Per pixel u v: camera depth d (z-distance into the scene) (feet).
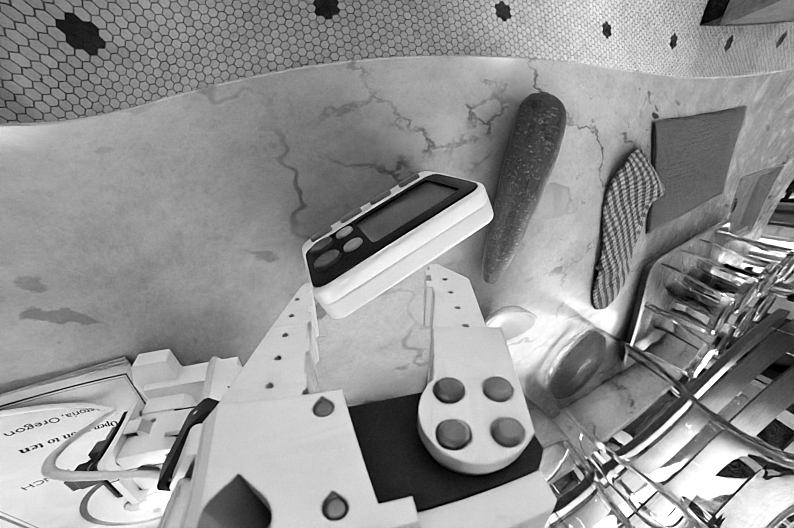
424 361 0.939
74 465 0.627
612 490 1.122
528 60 0.715
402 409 0.207
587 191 0.951
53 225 0.469
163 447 0.469
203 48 2.500
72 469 0.629
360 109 0.626
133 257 0.550
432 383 0.198
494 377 0.196
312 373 0.284
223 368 0.566
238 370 0.591
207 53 2.534
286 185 0.627
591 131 0.873
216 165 0.561
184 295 0.620
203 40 2.471
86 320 0.545
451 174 0.754
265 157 0.592
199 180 0.558
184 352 0.660
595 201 0.983
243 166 0.582
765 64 6.140
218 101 0.520
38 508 0.635
